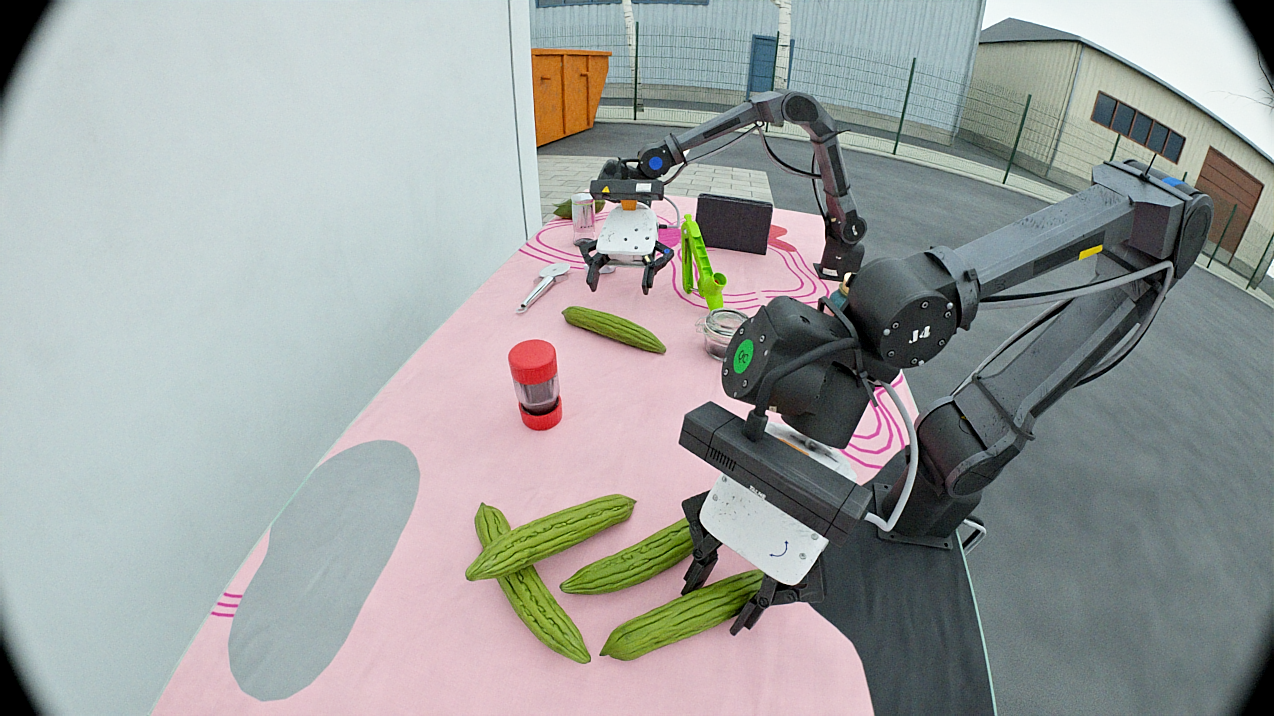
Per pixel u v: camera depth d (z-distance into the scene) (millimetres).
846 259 864
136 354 476
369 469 469
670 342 689
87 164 319
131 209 421
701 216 954
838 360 262
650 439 529
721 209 932
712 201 926
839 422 281
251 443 758
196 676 241
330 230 912
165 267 512
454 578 375
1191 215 157
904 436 535
